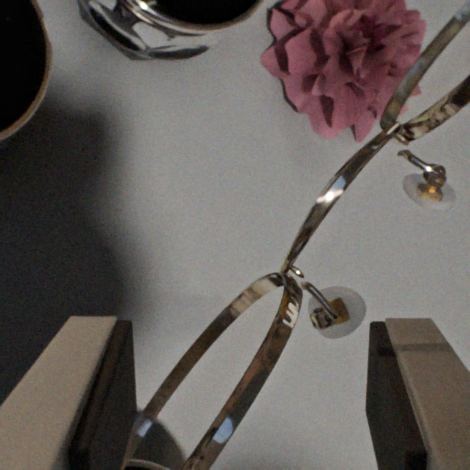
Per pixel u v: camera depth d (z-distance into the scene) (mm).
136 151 444
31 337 408
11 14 365
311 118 494
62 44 433
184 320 443
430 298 515
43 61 369
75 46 436
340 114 485
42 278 414
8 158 414
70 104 431
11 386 401
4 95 360
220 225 459
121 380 107
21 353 405
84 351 105
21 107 362
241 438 449
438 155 532
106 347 108
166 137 452
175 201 450
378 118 514
